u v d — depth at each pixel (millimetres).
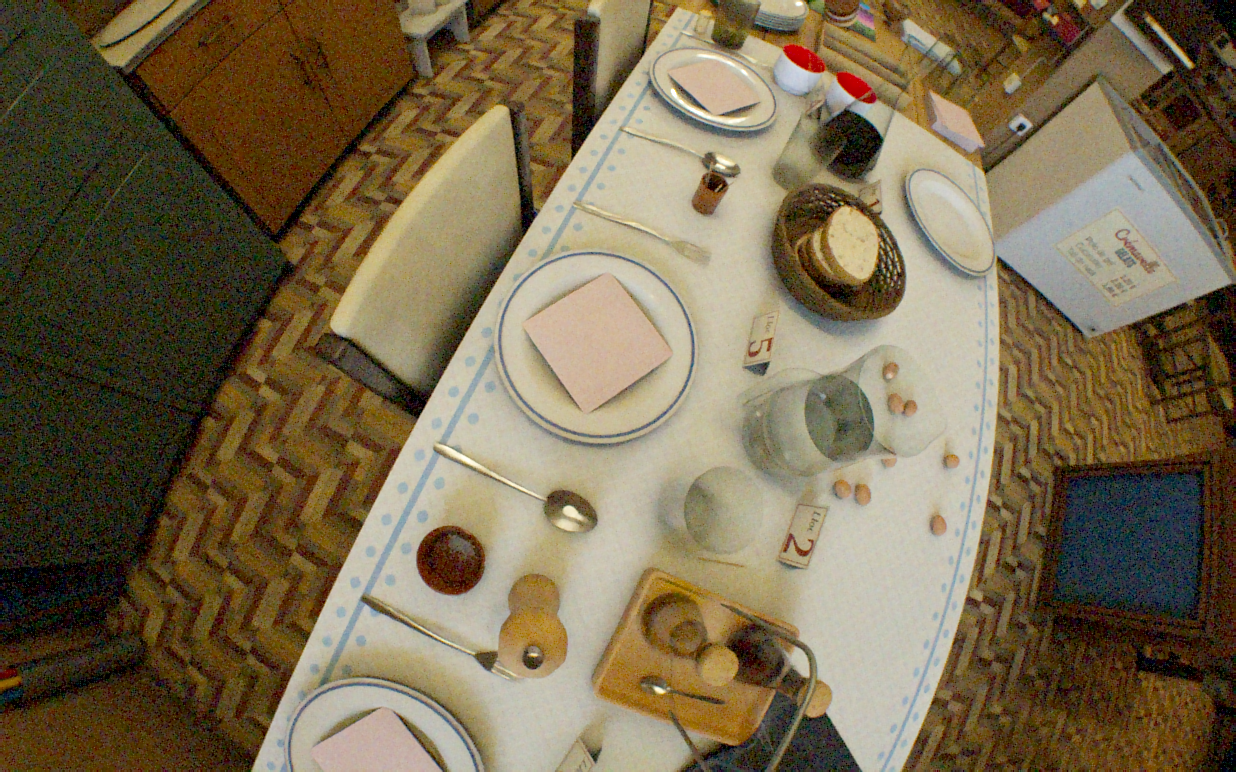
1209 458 531
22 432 585
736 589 417
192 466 1172
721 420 465
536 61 1640
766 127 590
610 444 457
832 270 456
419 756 352
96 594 937
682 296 503
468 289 503
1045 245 1175
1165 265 768
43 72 372
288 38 913
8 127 362
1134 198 732
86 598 896
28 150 415
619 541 431
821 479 447
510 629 268
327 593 1089
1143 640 603
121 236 686
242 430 1207
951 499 437
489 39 1691
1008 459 1190
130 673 919
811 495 442
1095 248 994
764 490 444
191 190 813
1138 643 625
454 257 429
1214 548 441
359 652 396
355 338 336
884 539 427
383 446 1202
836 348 490
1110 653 924
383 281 341
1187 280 714
